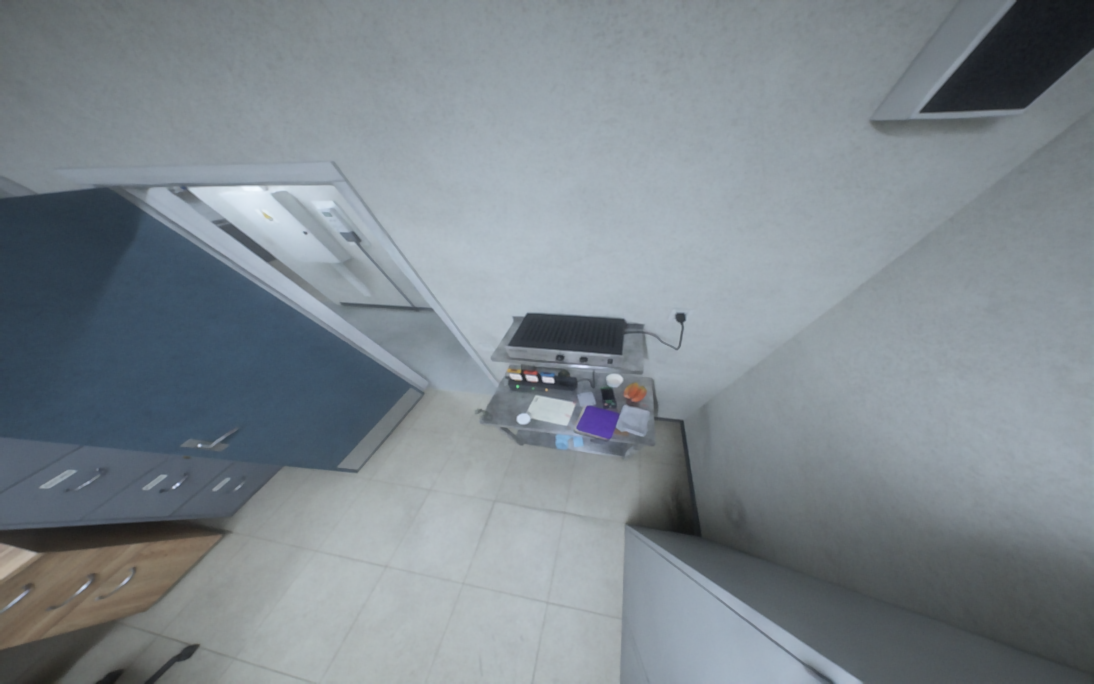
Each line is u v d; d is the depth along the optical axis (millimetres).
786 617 362
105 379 850
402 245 842
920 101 362
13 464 1006
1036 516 394
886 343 641
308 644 1227
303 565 1456
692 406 1743
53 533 1221
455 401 2316
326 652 1206
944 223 560
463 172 613
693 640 532
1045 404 400
